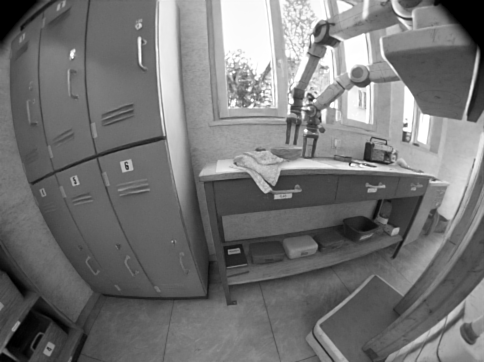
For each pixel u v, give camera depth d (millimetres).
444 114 185
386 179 557
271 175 465
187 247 636
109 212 514
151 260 652
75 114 313
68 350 360
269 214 1080
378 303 501
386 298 507
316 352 493
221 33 570
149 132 409
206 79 638
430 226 1006
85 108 316
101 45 217
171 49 391
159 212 545
